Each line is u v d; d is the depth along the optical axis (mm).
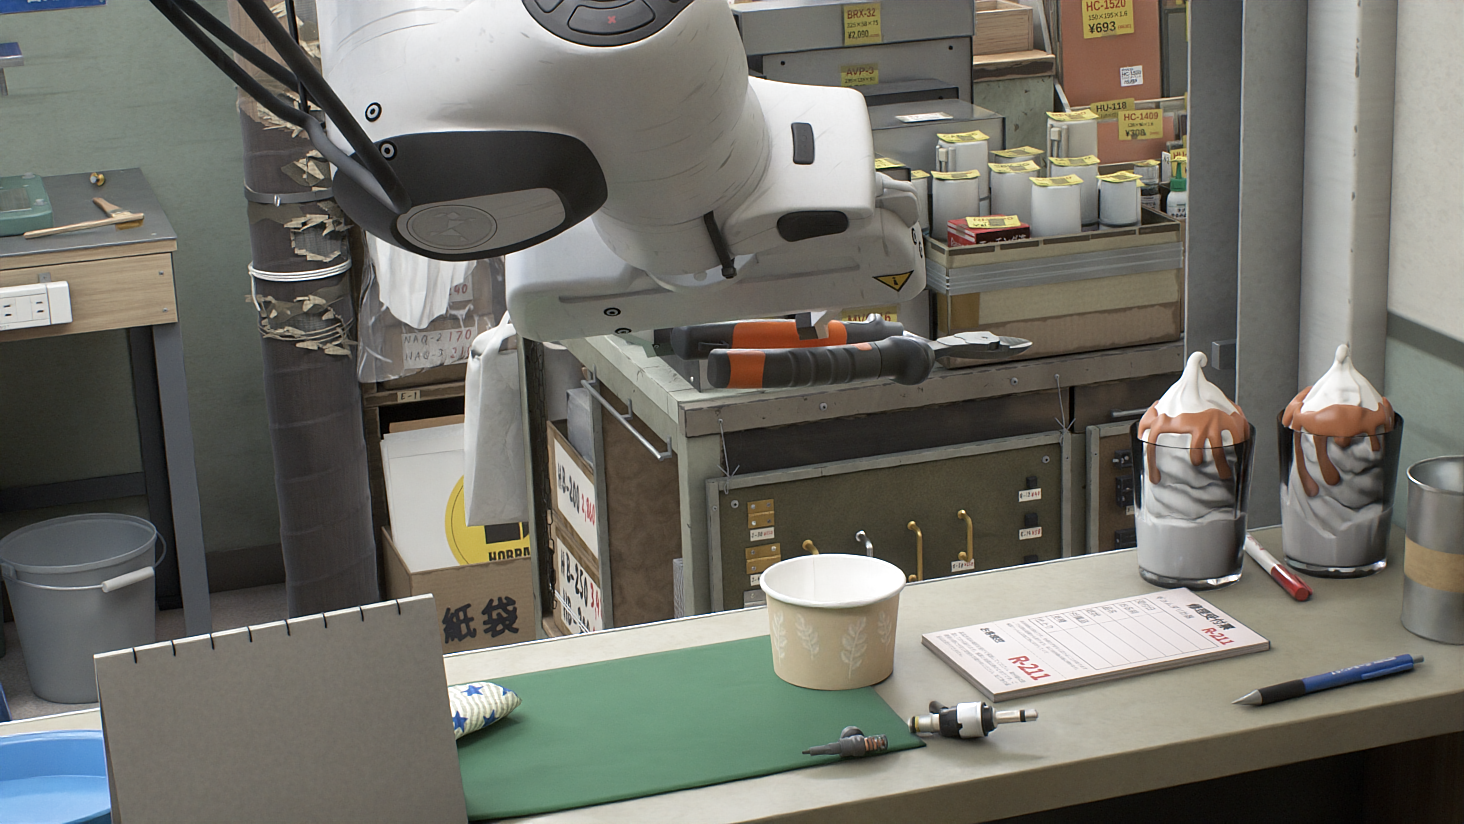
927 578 2854
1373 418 1642
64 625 3860
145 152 4138
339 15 1044
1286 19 1744
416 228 1035
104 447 4248
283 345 3839
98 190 3964
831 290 1190
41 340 4167
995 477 2847
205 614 3787
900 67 3297
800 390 2770
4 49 3715
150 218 3739
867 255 1161
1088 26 3517
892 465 2797
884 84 3271
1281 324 1808
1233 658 1549
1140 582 1681
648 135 1012
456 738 1457
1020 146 3500
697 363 2761
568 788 1405
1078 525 2912
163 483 4279
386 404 4026
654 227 1079
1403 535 1747
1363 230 1733
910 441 2820
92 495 4247
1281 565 1669
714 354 1206
